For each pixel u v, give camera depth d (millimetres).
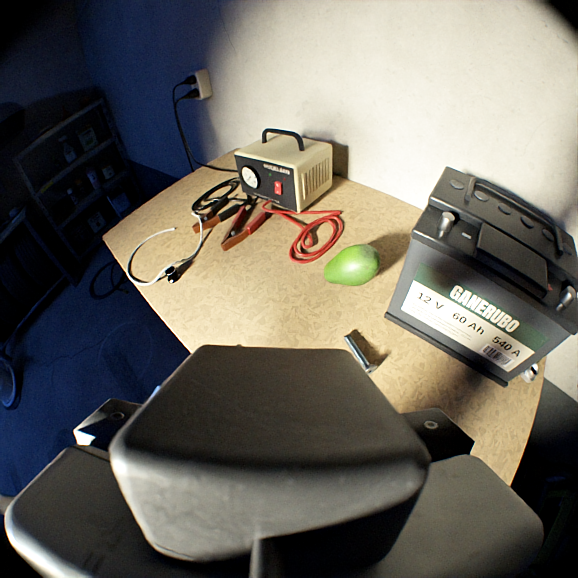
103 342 1359
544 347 212
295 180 485
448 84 319
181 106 870
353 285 410
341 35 364
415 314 349
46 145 1265
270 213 575
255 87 605
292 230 534
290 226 542
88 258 1892
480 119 324
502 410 276
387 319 393
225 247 505
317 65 455
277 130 494
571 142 207
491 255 212
